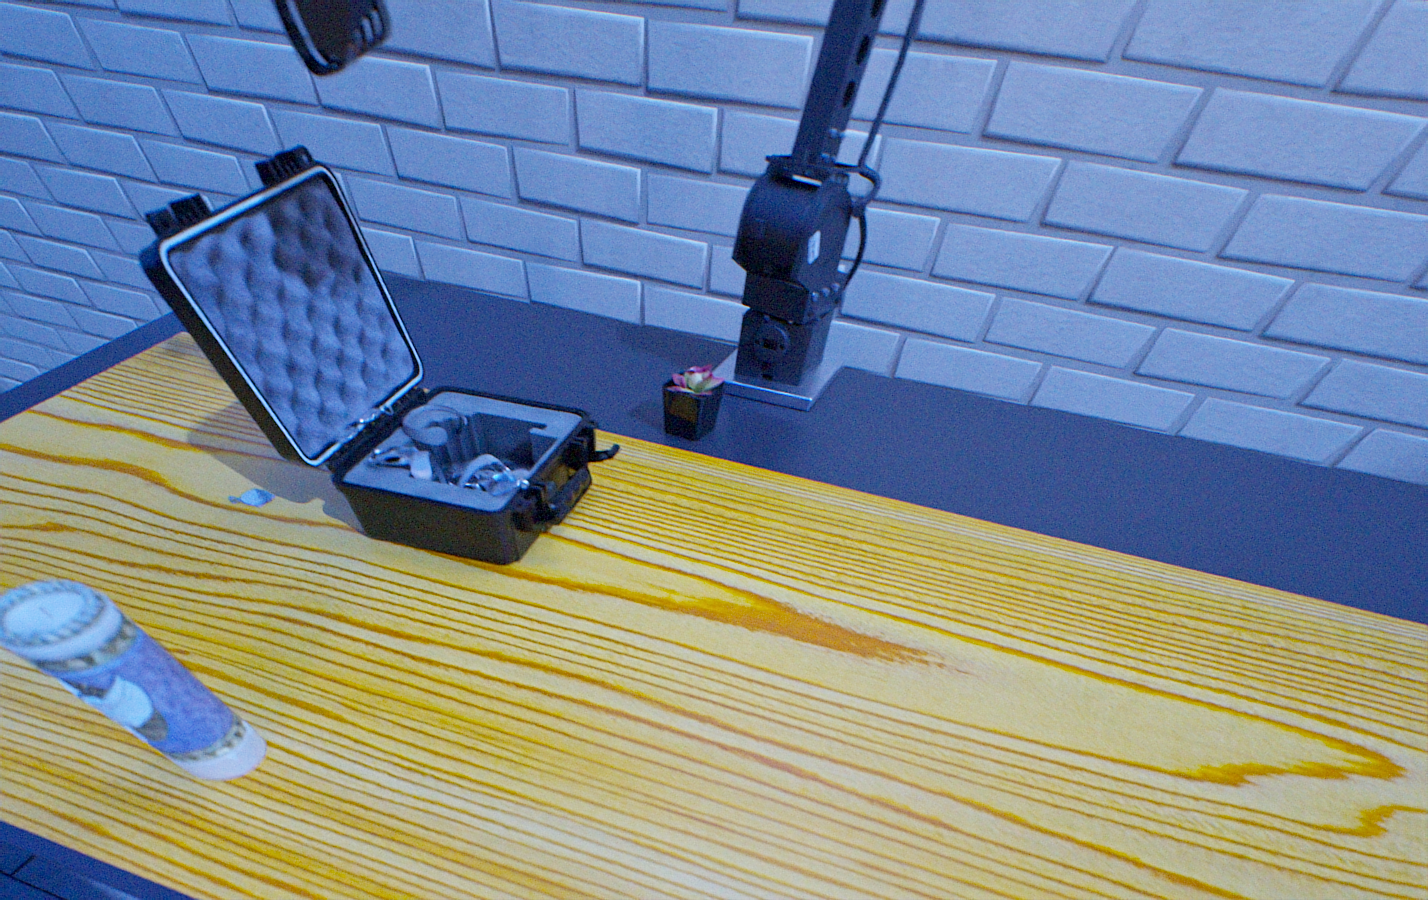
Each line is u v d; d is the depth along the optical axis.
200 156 1.157
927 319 0.980
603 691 0.547
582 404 0.771
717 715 0.537
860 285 0.972
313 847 0.467
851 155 0.850
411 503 0.569
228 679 0.545
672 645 0.575
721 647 0.575
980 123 0.786
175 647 0.561
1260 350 0.875
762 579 0.621
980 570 0.635
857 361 1.067
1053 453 0.741
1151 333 0.902
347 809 0.484
